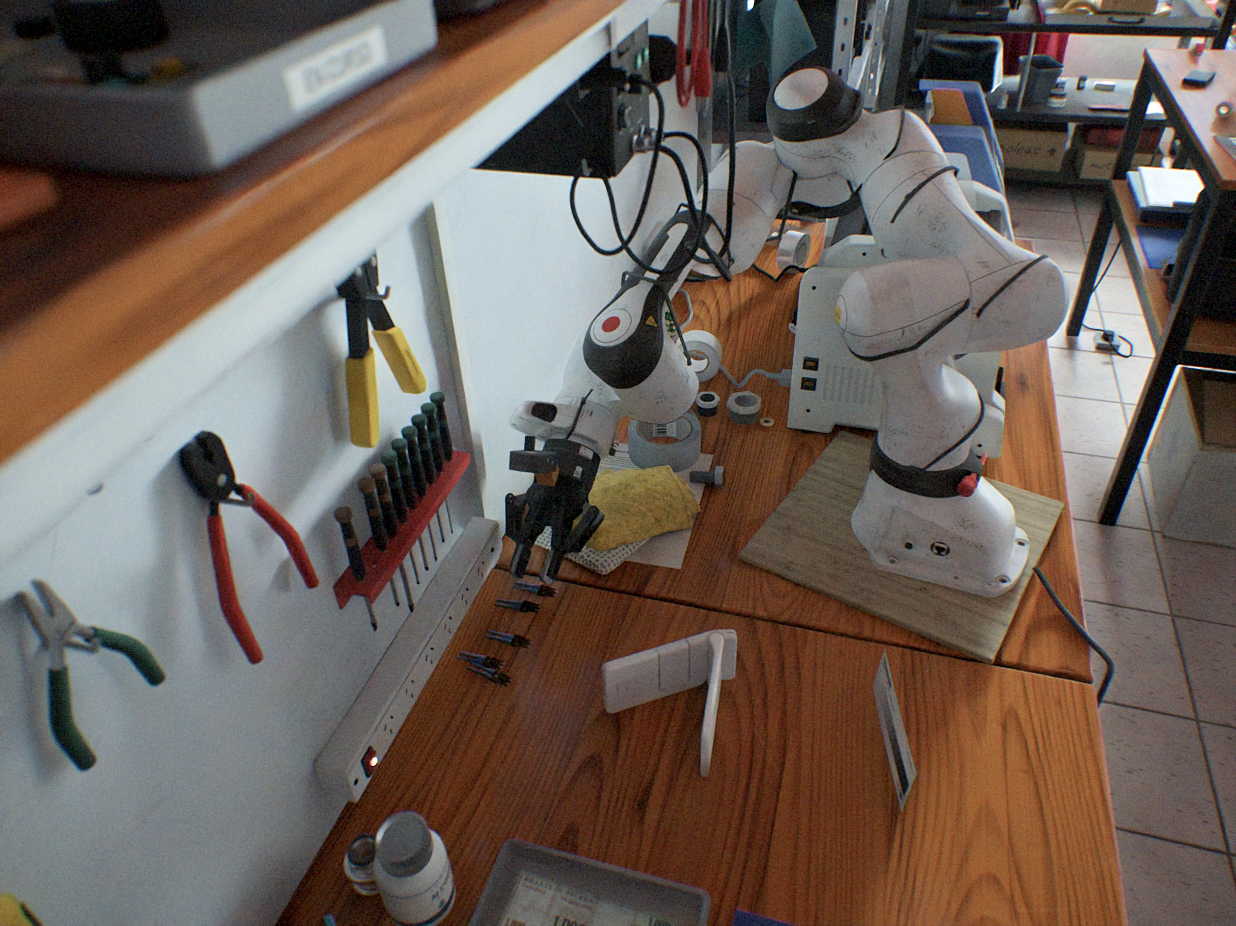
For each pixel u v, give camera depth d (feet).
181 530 2.132
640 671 3.263
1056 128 12.989
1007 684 3.390
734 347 5.398
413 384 2.881
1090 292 9.904
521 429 3.840
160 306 0.748
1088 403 9.204
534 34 1.391
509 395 3.966
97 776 1.993
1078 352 9.979
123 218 0.784
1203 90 7.483
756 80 6.708
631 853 2.919
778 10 5.912
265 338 0.979
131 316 0.721
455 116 1.187
